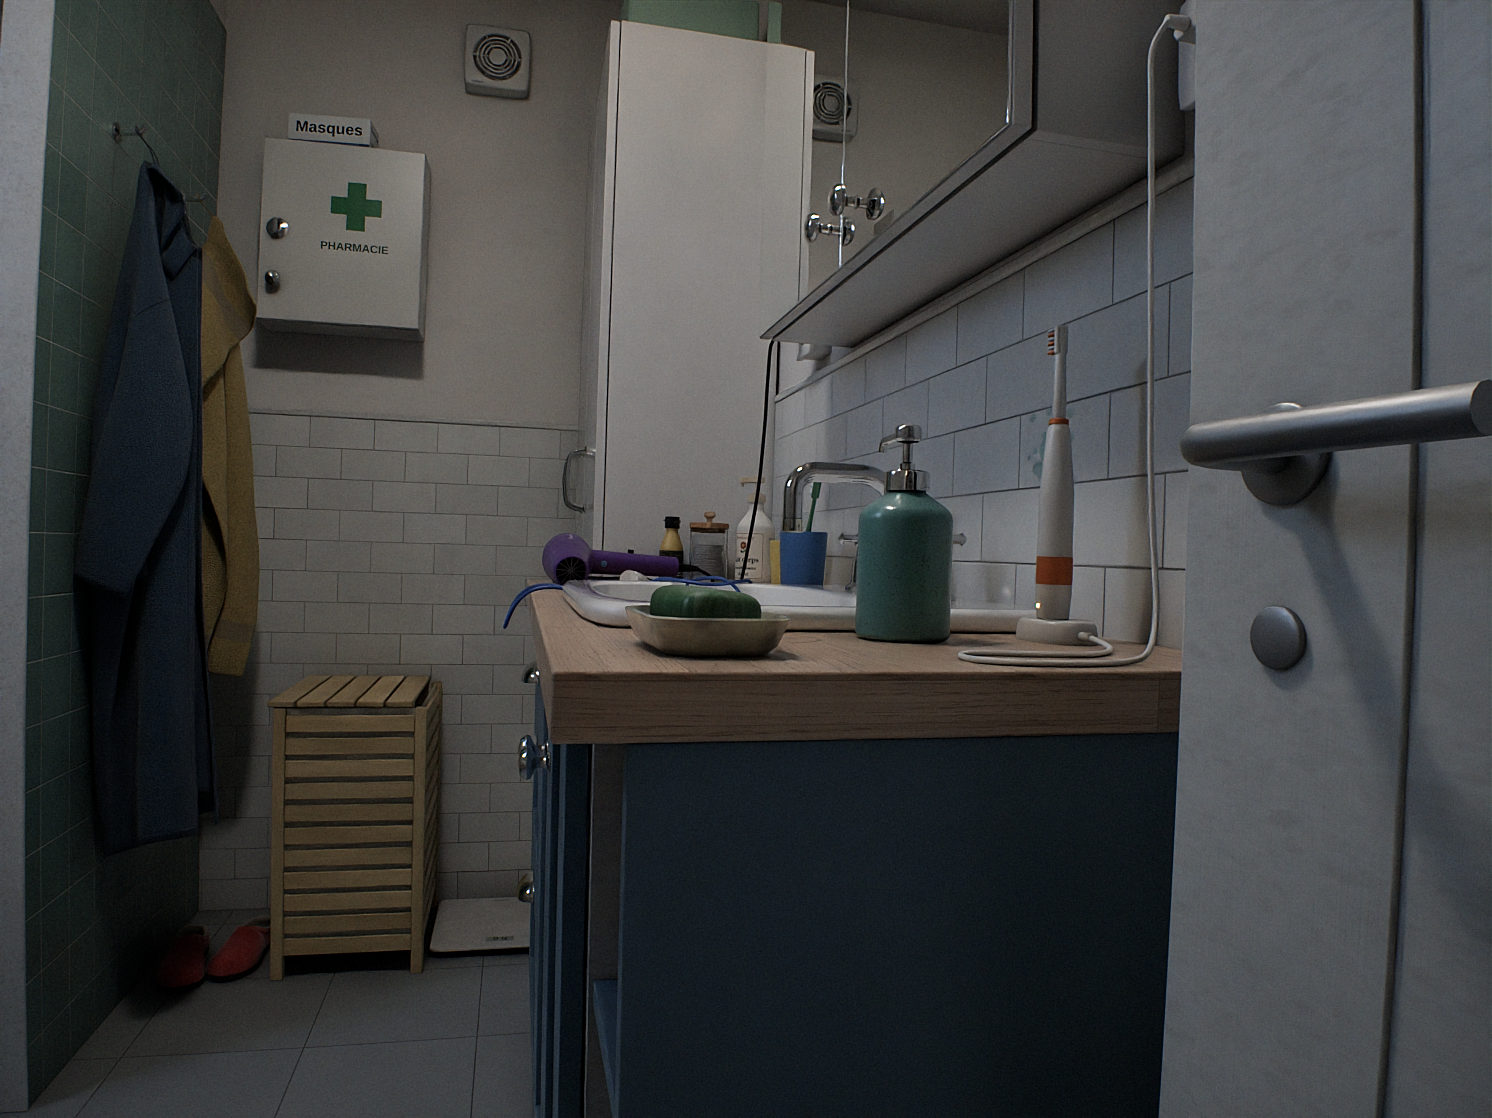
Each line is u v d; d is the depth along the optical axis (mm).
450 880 2359
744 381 1858
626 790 493
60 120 1434
